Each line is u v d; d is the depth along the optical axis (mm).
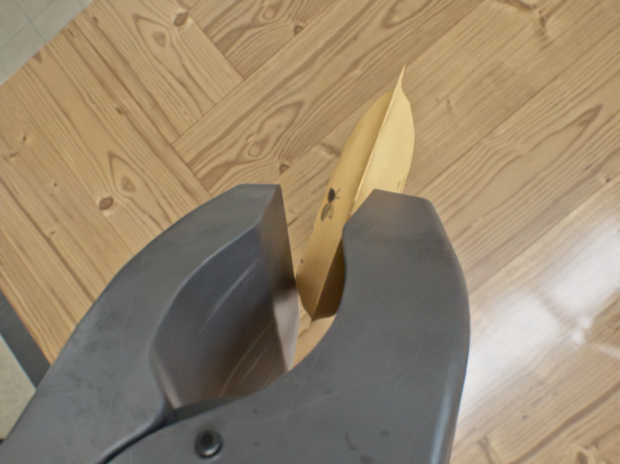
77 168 540
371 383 84
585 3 470
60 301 529
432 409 80
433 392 82
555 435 439
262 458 76
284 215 156
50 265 534
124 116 537
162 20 541
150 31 542
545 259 454
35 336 529
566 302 448
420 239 117
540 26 475
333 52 506
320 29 510
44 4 1536
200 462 77
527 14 478
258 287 136
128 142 533
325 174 495
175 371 105
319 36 510
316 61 508
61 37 559
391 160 162
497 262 461
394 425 79
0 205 551
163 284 107
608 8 466
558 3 474
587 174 455
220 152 515
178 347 106
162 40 538
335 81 503
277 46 516
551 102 467
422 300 98
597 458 432
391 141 160
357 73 500
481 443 448
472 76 481
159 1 544
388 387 83
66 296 528
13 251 543
